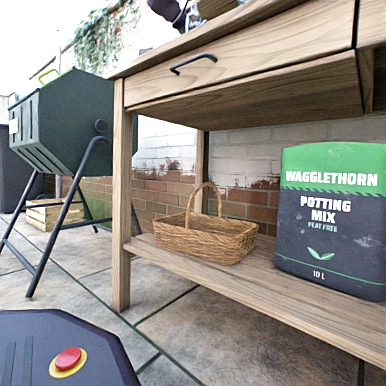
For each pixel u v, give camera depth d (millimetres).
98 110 1080
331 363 622
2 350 335
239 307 860
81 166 981
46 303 845
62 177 2605
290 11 404
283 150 615
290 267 592
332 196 520
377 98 708
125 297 816
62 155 967
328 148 525
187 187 1332
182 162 1354
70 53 2390
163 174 1464
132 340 679
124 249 801
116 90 776
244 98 585
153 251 735
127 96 742
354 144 493
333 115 725
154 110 740
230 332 726
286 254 601
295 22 399
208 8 1012
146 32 1549
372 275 475
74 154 1006
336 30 359
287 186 596
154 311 821
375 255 472
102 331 380
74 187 961
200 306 860
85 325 392
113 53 1835
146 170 1579
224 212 1168
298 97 561
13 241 1502
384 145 459
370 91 537
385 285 475
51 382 288
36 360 320
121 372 305
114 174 794
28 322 395
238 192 1114
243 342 685
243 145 1090
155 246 812
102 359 324
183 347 659
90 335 368
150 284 1008
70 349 328
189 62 515
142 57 638
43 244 1464
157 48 596
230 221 860
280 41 417
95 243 1516
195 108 701
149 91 667
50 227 1754
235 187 1126
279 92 530
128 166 794
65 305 837
